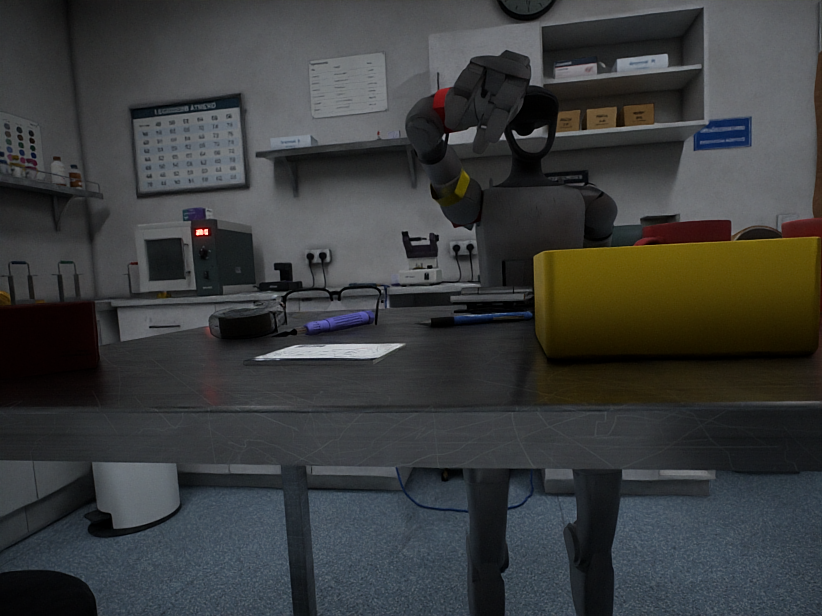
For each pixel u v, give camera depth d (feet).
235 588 5.199
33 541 6.375
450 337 1.526
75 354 1.215
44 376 1.166
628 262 0.992
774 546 5.476
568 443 0.726
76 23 9.413
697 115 7.293
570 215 3.185
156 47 9.214
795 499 6.519
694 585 4.885
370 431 0.771
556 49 8.054
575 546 3.506
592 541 3.369
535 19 8.158
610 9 7.970
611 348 1.014
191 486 7.917
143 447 0.836
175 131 9.277
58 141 9.153
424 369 1.029
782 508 6.302
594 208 3.293
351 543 5.989
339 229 9.018
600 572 3.436
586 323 1.017
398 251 8.892
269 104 8.989
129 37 9.276
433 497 7.132
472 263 8.712
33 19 8.708
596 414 0.715
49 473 6.641
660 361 0.991
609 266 0.999
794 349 0.961
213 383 0.987
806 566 5.090
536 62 7.274
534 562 5.414
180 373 1.119
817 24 7.544
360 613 4.721
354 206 8.934
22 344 1.160
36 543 6.320
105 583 5.388
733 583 4.884
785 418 0.677
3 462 6.035
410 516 6.598
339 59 8.701
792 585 4.805
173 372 1.136
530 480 7.328
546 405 0.720
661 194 8.128
